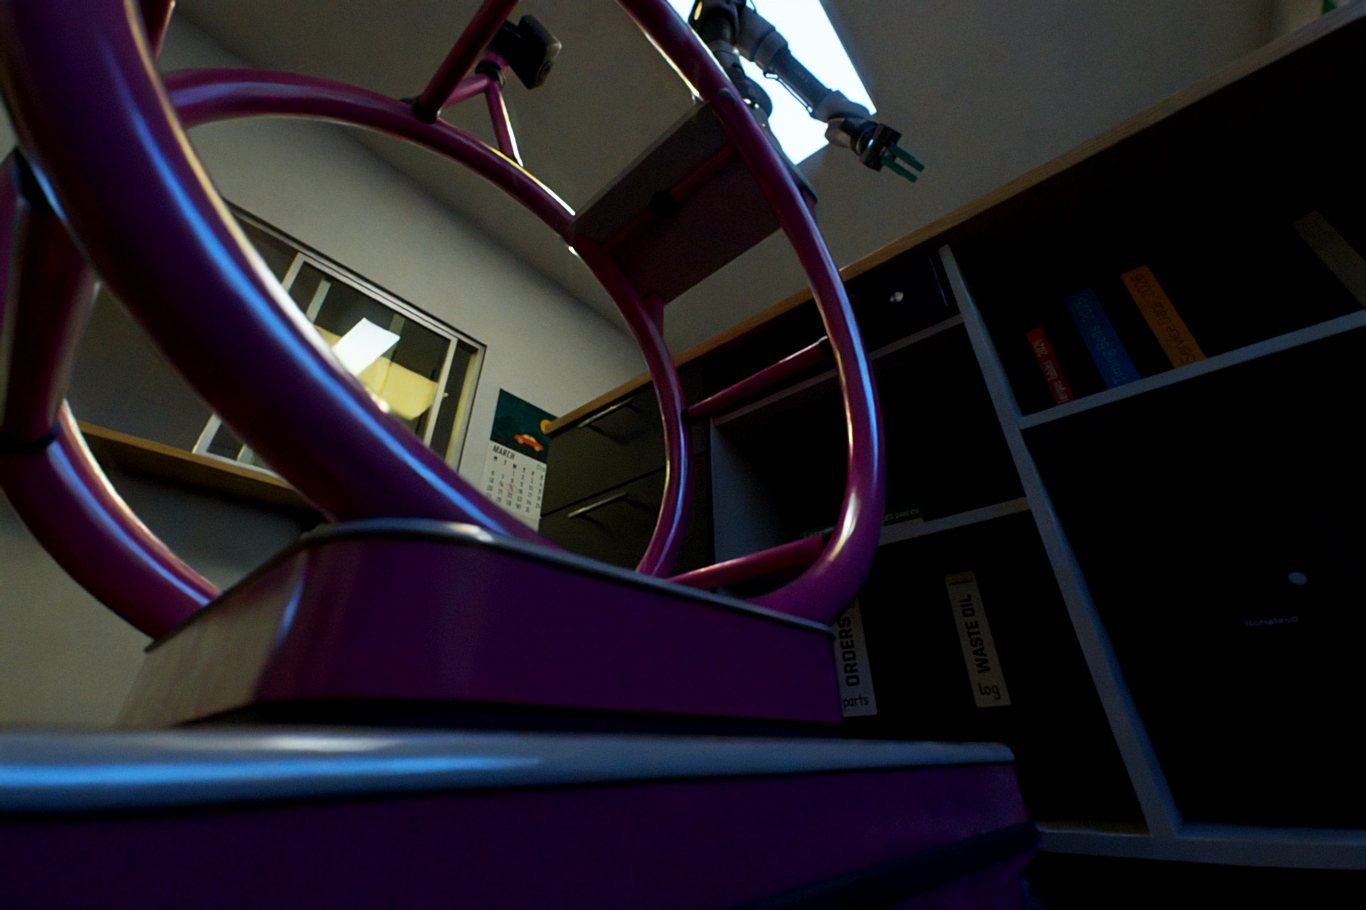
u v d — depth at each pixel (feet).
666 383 3.280
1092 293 2.872
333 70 7.579
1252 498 2.180
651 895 0.608
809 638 1.267
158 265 0.641
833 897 0.804
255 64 7.504
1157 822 1.693
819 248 2.695
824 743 0.959
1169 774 2.321
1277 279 3.324
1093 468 2.809
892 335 3.003
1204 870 1.729
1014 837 1.362
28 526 1.261
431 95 2.454
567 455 4.395
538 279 10.619
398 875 0.451
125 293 0.645
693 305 11.642
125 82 0.671
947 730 3.800
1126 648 3.121
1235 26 7.425
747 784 0.776
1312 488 3.084
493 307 9.458
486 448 8.367
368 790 0.448
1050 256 3.121
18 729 0.374
